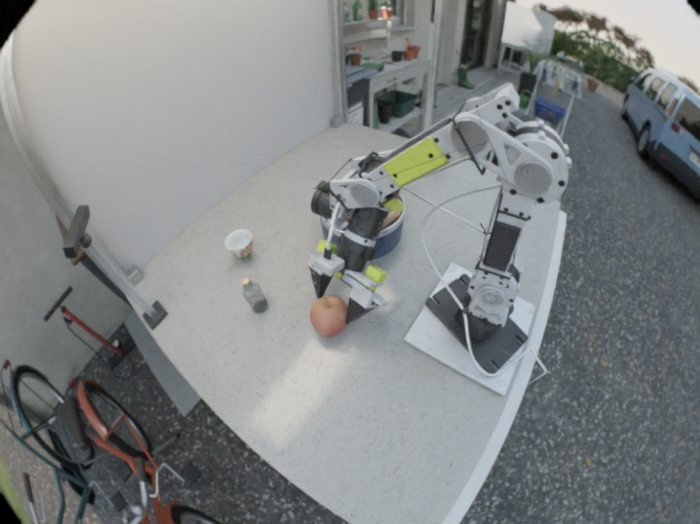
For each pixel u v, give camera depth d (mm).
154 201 650
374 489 402
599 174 2601
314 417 482
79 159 405
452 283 625
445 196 843
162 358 1416
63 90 282
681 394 1046
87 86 333
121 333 1502
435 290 627
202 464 1085
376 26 2311
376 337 578
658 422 996
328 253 452
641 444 952
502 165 279
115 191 531
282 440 454
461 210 804
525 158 259
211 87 623
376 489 401
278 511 980
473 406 483
